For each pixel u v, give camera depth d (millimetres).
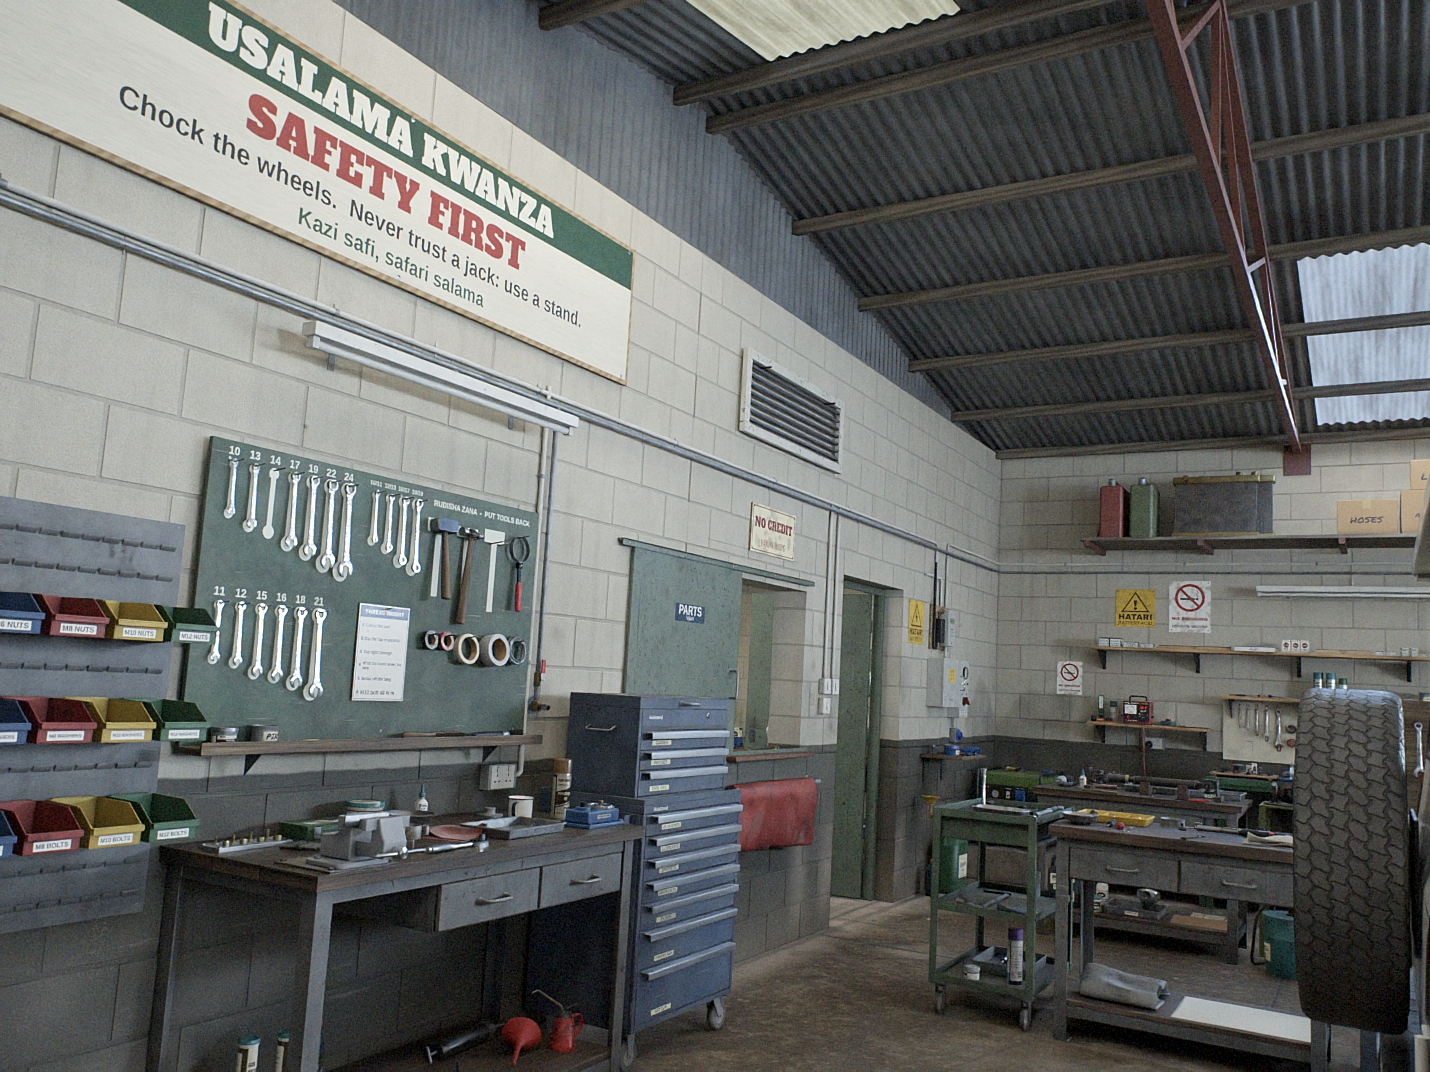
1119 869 4594
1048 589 9363
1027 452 9422
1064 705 9176
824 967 5641
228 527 3123
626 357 4829
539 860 3427
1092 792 6653
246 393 3223
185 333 3059
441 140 3884
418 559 3740
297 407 3375
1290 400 7626
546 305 4365
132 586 2904
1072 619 9234
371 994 3591
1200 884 4480
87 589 2803
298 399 3378
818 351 6542
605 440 4722
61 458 2767
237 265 3202
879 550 7303
